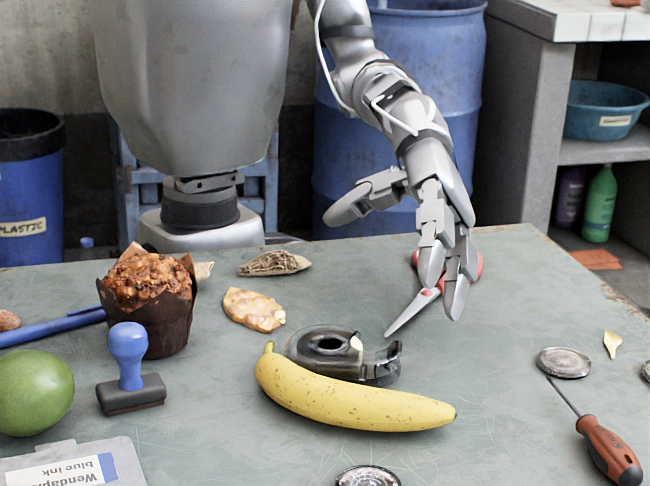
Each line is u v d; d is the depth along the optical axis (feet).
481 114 9.111
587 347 2.762
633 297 8.843
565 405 2.475
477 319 2.890
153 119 3.197
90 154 8.920
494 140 8.899
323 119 8.333
